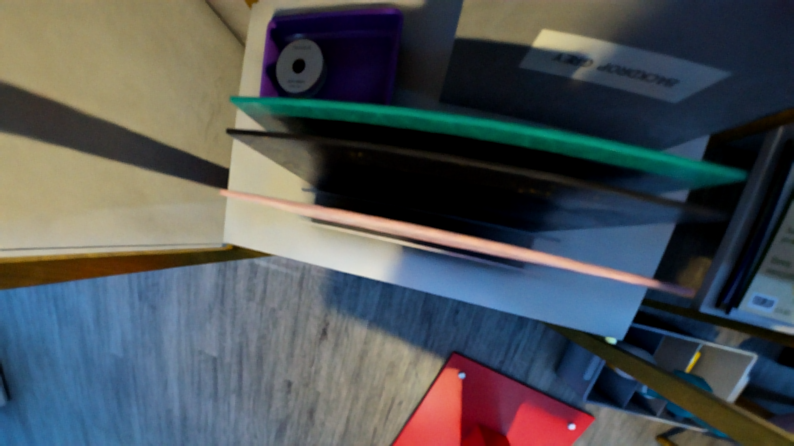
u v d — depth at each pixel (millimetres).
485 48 190
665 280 458
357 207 341
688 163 90
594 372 437
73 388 1145
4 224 225
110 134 303
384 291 618
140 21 292
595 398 459
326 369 707
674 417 312
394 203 294
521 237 297
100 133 291
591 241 278
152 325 864
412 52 285
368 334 652
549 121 258
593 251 279
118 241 352
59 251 282
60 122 249
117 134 311
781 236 249
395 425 689
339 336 674
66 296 991
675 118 188
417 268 338
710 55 128
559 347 540
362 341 660
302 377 734
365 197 296
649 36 134
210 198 515
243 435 858
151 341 885
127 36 284
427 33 276
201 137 449
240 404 827
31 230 249
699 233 426
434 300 592
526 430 584
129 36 286
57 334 1080
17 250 241
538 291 304
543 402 561
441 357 615
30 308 1112
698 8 108
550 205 145
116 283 875
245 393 809
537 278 302
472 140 126
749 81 131
